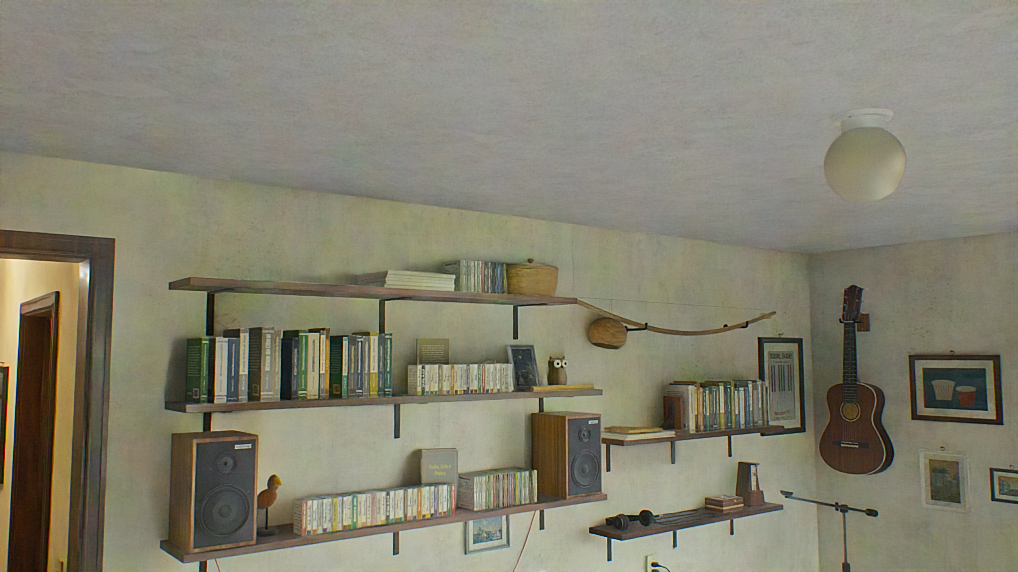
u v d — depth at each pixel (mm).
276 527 2763
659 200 3195
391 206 3185
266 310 2852
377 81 1799
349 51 1621
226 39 1558
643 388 3963
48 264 3598
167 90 1857
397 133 2221
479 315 3403
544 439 3415
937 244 4302
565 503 3273
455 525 3260
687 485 4106
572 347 3704
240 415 2772
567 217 3585
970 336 4150
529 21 1477
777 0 1392
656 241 4094
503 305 3483
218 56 1647
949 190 3011
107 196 2567
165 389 2631
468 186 2922
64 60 1667
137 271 2605
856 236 4182
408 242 3220
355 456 3018
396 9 1425
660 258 4103
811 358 4843
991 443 4047
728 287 4415
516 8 1422
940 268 4284
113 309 2555
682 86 1837
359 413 3040
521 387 3338
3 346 4670
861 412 4400
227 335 2675
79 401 2536
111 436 2526
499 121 2109
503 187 2940
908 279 4413
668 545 3992
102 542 2475
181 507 2484
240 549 2482
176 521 2516
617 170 2673
